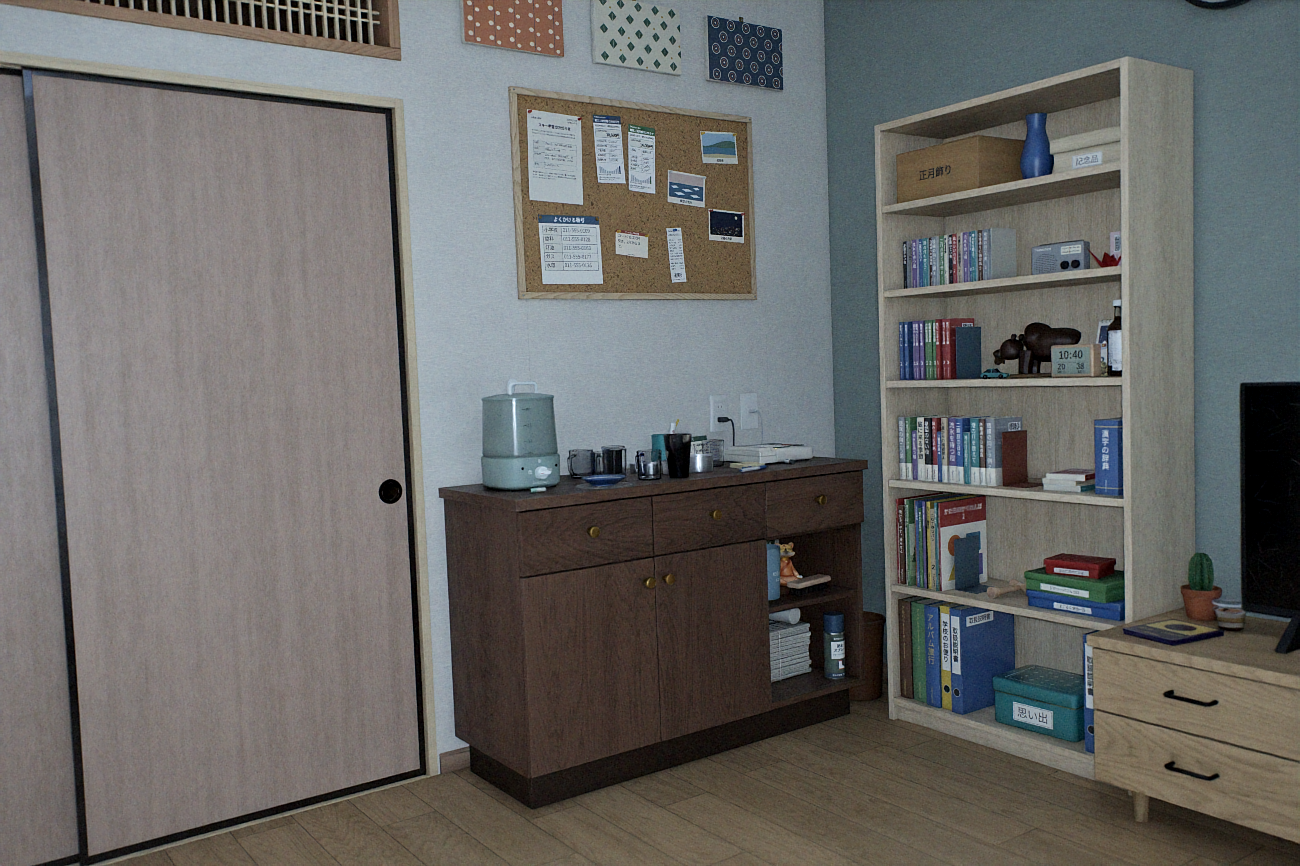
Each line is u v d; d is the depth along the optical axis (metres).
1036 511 3.238
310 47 2.794
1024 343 3.070
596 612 2.817
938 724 3.255
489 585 2.835
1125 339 2.671
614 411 3.369
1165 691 2.452
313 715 2.874
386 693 2.988
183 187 2.653
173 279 2.645
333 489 2.885
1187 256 2.800
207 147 2.681
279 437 2.801
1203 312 2.818
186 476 2.675
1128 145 2.635
